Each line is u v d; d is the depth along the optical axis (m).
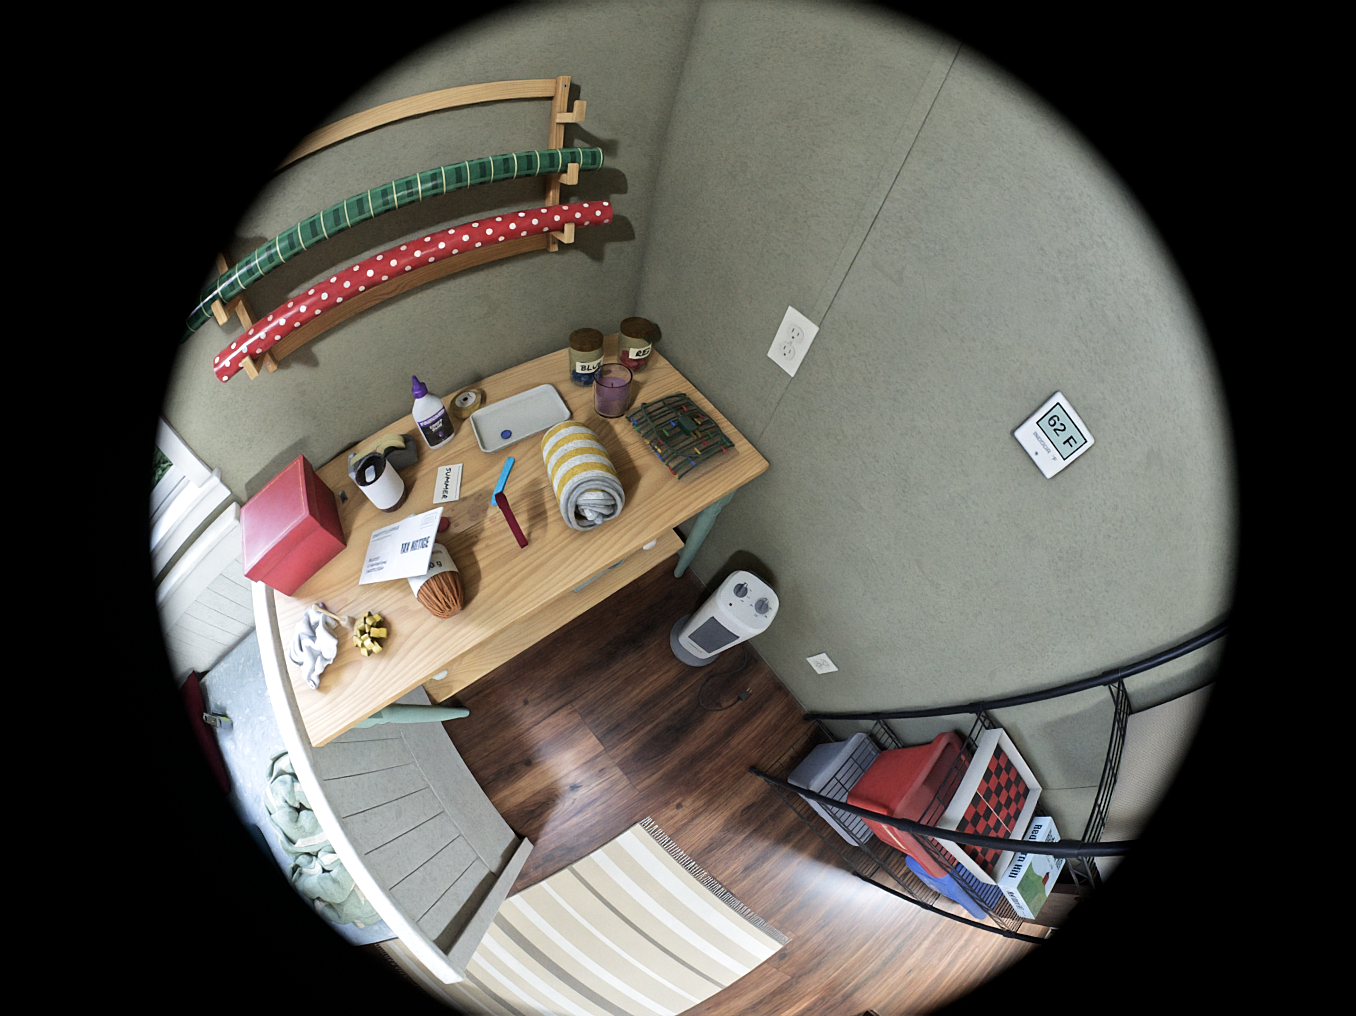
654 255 0.694
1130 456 0.204
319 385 0.397
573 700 1.084
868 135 0.251
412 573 0.395
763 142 0.356
